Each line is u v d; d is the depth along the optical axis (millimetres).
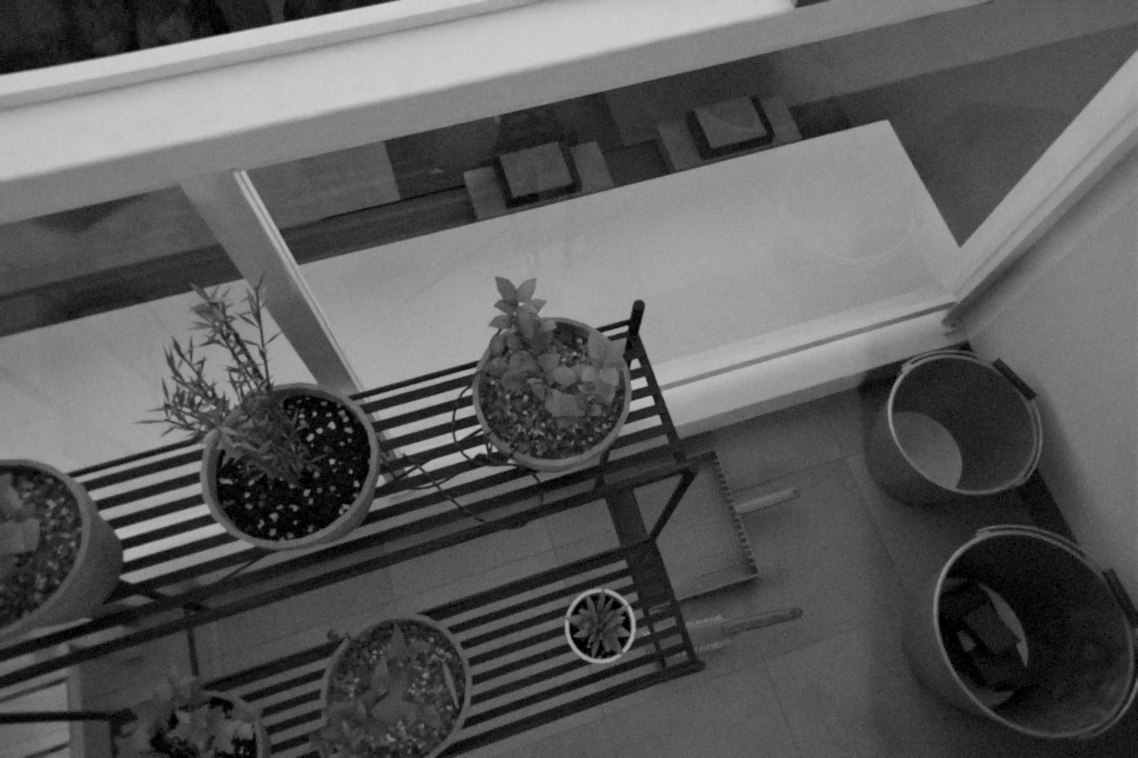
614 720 1464
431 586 1537
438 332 1736
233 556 825
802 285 1820
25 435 1612
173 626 774
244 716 929
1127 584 1443
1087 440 1439
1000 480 1491
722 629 1467
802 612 1482
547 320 746
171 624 777
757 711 1481
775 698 1491
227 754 971
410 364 1705
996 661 1438
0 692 1200
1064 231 1362
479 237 1830
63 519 729
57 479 745
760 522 1612
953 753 1470
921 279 1840
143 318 1718
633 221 1864
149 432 1626
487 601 1146
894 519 1627
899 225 1892
